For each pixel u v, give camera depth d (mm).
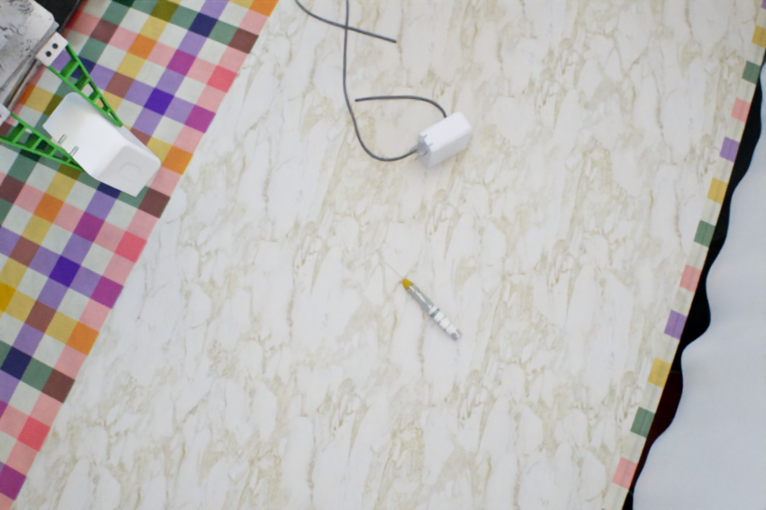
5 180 876
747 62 902
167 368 811
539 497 767
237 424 794
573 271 832
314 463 781
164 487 777
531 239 843
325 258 842
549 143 875
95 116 519
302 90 899
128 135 546
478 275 833
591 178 862
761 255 707
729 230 838
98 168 508
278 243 847
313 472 779
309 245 846
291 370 808
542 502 766
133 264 844
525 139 876
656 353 805
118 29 929
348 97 895
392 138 880
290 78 904
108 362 814
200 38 922
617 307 820
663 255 835
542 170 866
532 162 868
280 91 899
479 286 830
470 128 813
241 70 908
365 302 827
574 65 902
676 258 834
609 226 846
